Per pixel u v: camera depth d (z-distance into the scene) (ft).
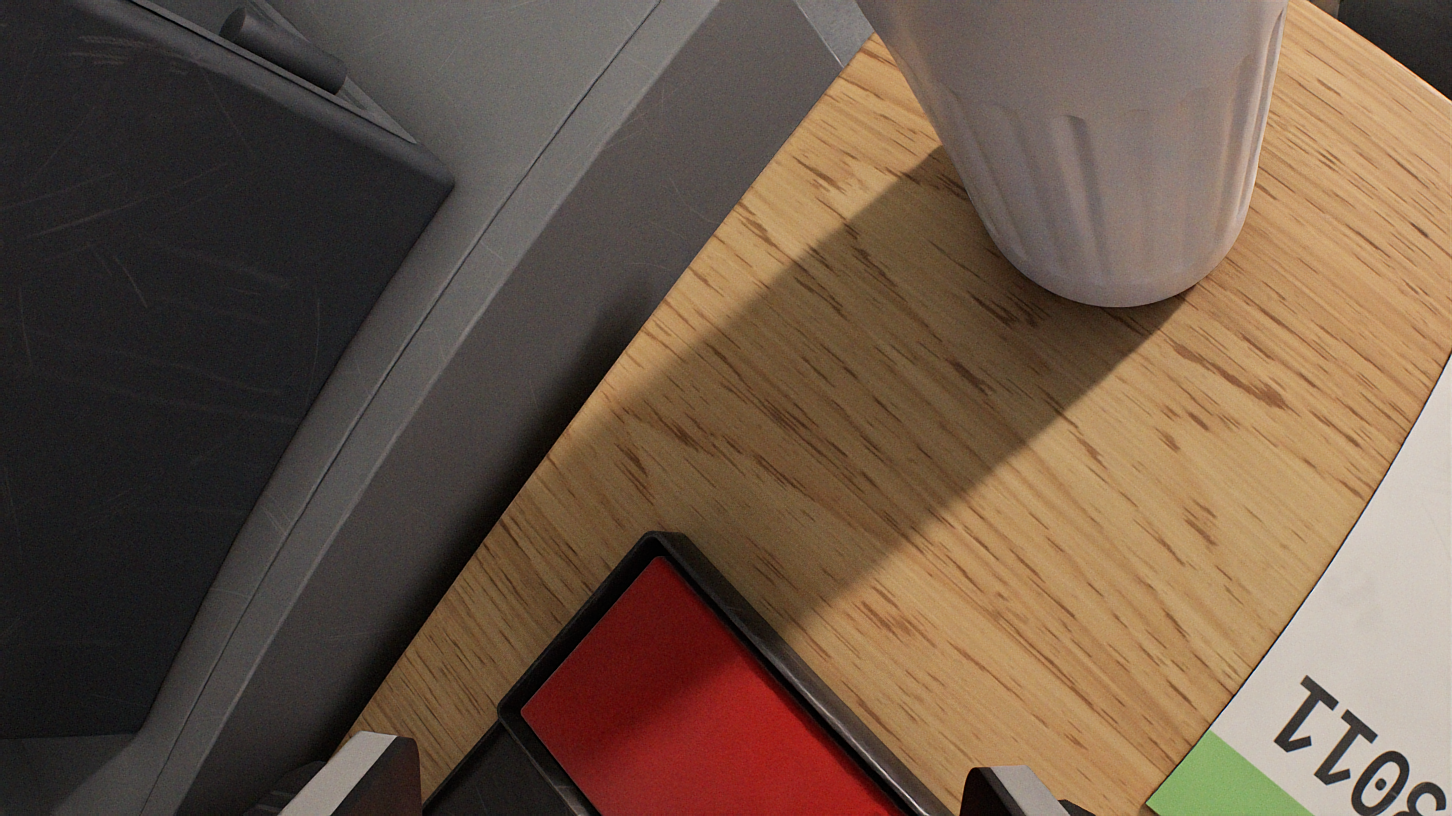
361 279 1.100
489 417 1.215
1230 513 0.613
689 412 0.822
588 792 0.755
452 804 0.859
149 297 0.881
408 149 1.041
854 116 0.796
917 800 0.638
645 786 0.733
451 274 1.106
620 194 1.113
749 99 1.162
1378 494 0.558
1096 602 0.648
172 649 1.238
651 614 0.756
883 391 0.748
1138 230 0.501
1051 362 0.692
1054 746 0.642
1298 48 0.626
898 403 0.741
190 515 1.117
